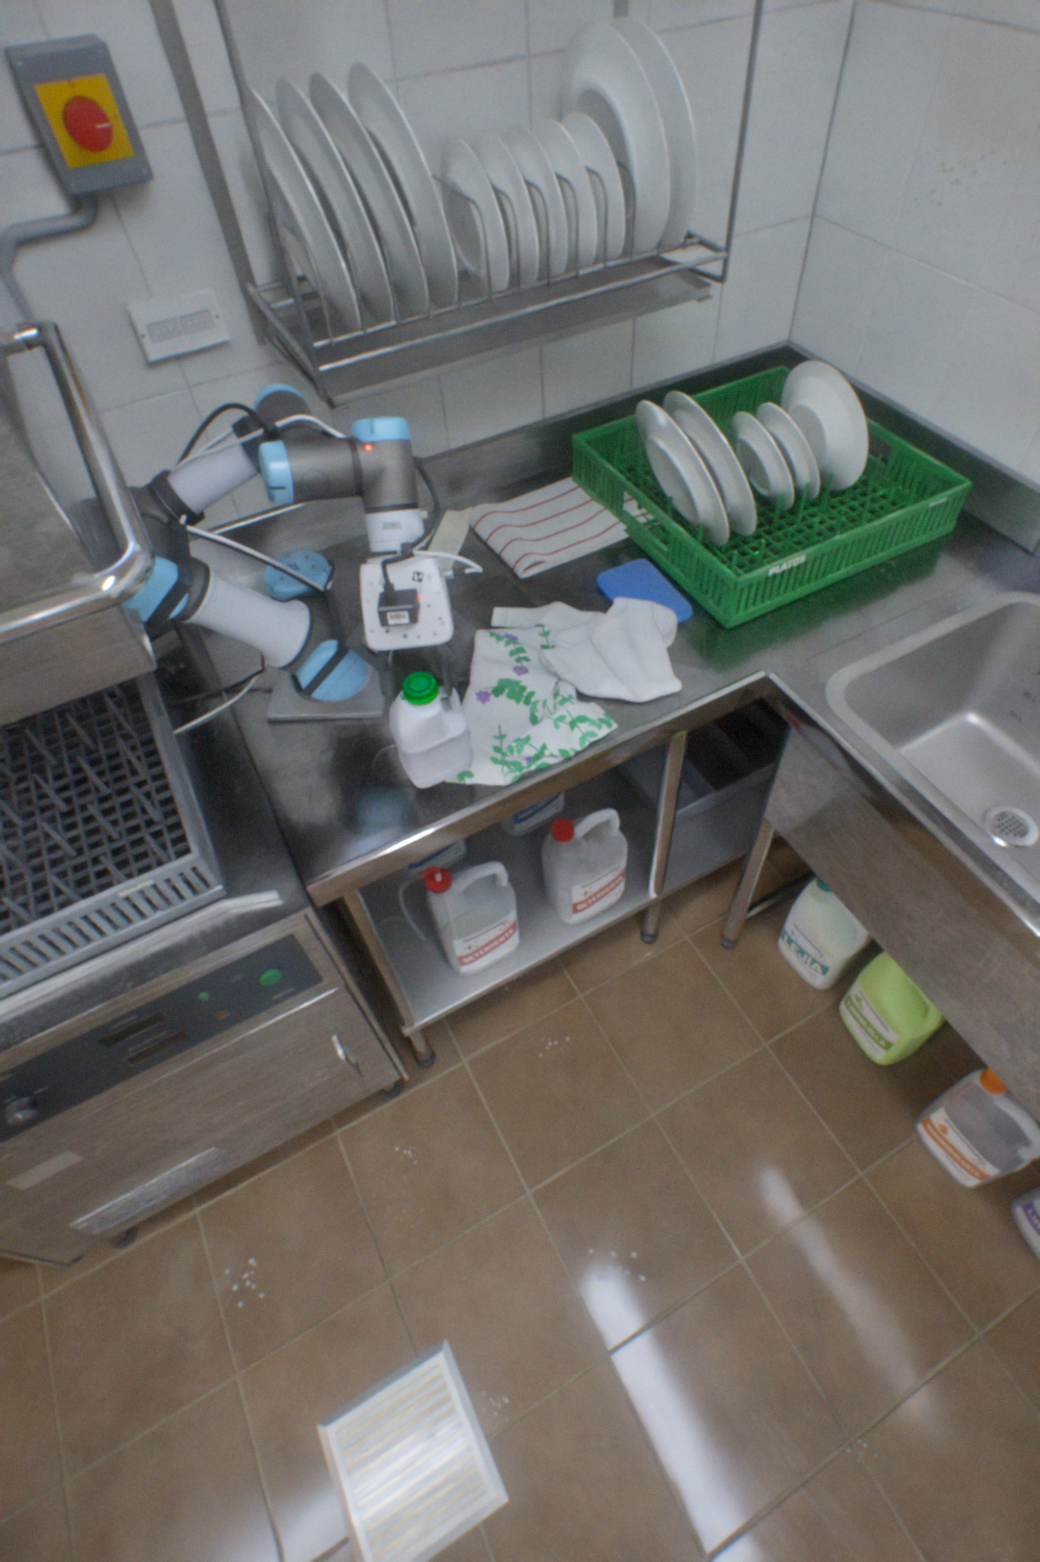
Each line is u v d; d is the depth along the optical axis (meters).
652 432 1.281
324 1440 1.376
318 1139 1.680
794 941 1.795
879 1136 1.639
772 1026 1.788
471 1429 1.375
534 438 1.532
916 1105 1.673
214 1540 1.306
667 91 1.007
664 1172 1.614
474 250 1.083
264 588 1.407
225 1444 1.380
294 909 1.009
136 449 1.218
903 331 1.451
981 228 1.255
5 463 0.519
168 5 0.906
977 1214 1.547
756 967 1.875
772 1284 1.490
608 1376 1.416
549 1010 1.831
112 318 1.089
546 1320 1.470
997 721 1.465
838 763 1.150
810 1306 1.467
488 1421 1.384
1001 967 1.032
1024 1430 1.349
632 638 1.263
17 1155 1.083
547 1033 1.798
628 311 1.138
